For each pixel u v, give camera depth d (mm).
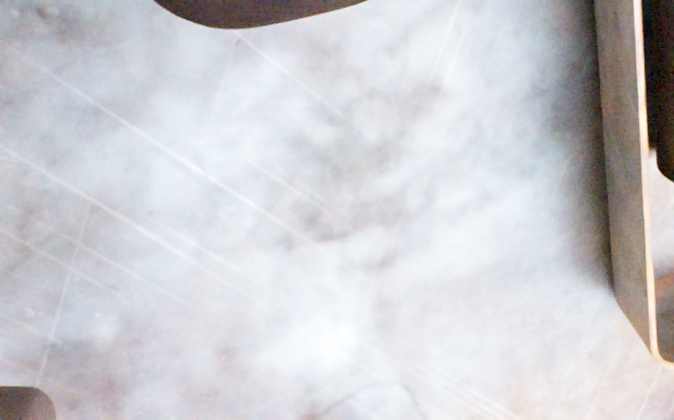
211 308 349
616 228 394
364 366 385
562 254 403
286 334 365
